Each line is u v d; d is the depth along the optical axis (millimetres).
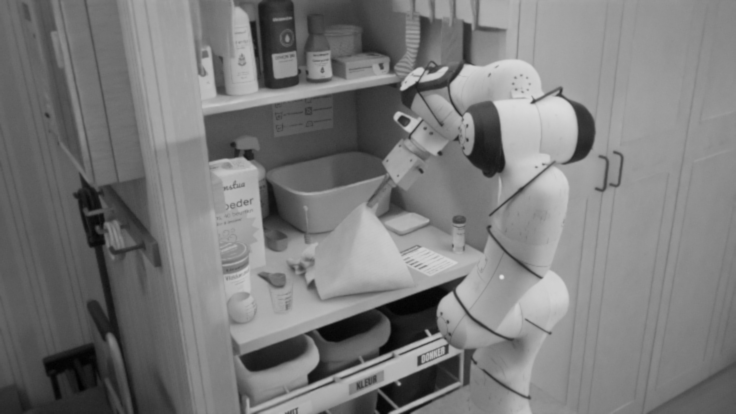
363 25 2096
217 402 1467
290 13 1771
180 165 1254
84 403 1629
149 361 1768
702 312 2504
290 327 1534
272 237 1920
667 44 1901
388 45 2007
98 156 1248
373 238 1622
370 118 2188
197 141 1257
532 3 1587
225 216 1698
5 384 2073
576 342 2128
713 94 2098
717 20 1984
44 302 2057
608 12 1729
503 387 1242
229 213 1701
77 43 1169
